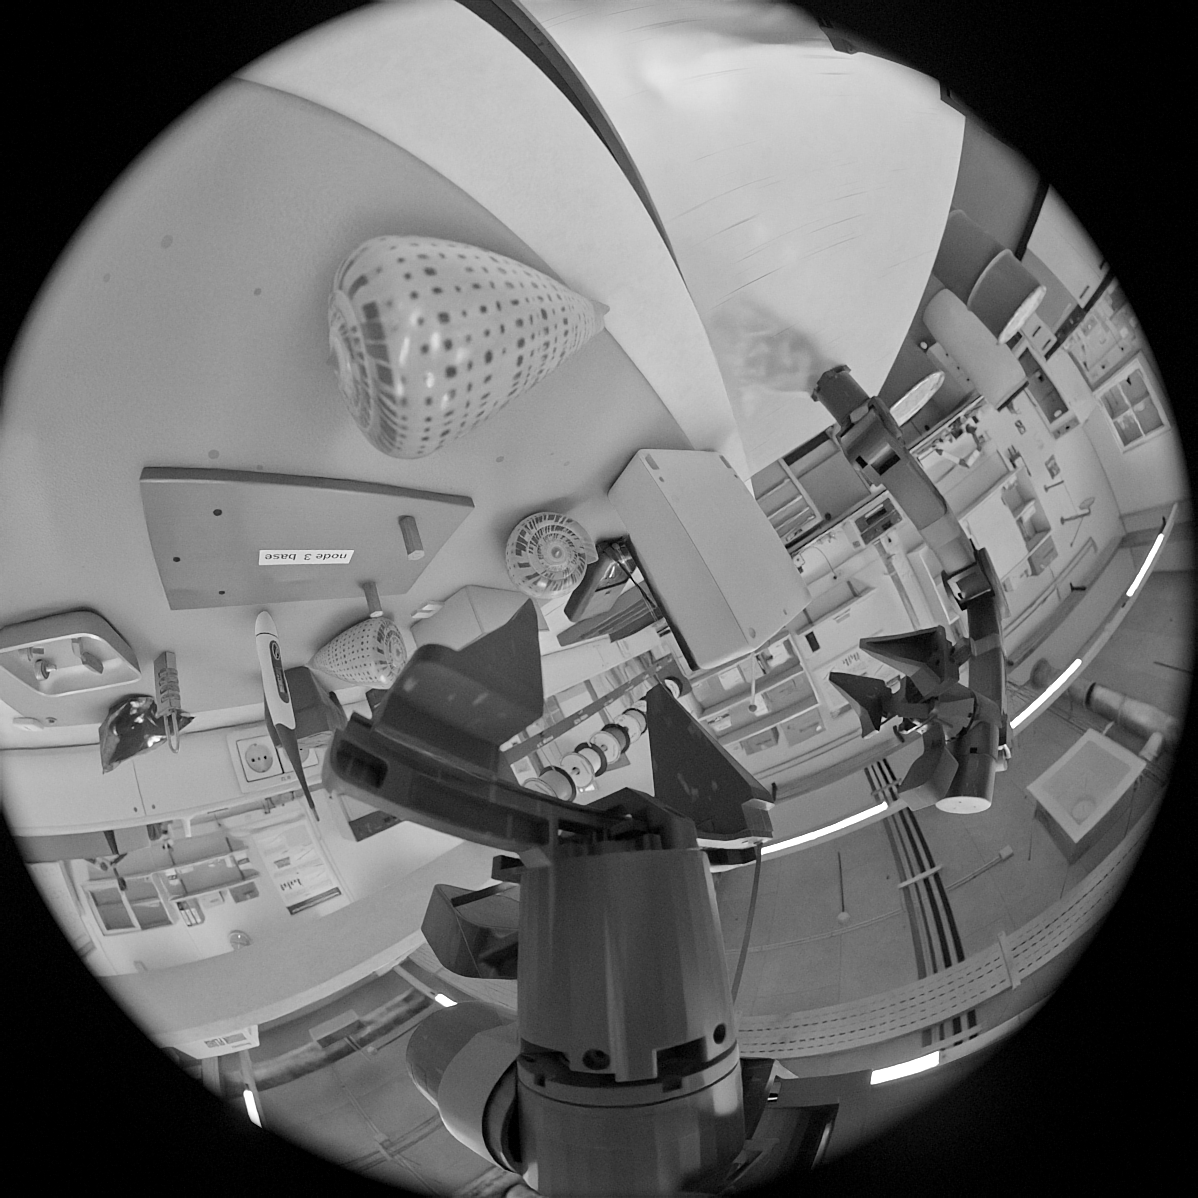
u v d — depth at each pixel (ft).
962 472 6.276
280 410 0.249
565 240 0.239
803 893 6.385
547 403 0.460
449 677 0.206
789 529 8.097
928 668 0.593
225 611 0.437
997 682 0.637
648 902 0.187
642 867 0.211
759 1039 1.844
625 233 0.247
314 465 0.342
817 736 9.420
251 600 0.437
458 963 0.237
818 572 9.557
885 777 7.121
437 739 0.219
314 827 9.853
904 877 3.510
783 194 0.310
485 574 0.908
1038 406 3.524
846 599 9.063
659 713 0.549
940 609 6.709
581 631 2.179
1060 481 3.242
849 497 8.695
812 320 0.718
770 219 0.377
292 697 0.748
